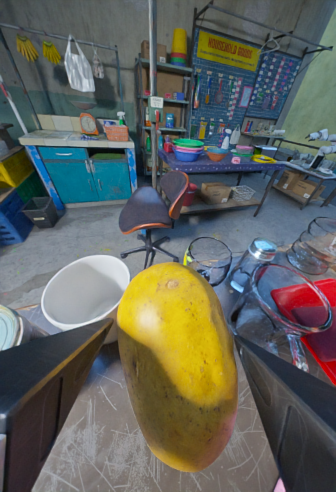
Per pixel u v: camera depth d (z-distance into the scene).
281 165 1.778
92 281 0.200
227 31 2.244
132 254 1.515
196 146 1.360
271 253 0.212
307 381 0.057
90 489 0.124
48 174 1.705
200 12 1.910
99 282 0.207
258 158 1.876
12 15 1.636
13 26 1.340
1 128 1.471
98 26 1.855
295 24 2.445
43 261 1.359
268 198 2.883
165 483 0.128
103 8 1.788
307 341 0.219
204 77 2.461
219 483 0.131
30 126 2.205
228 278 0.294
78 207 2.068
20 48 1.383
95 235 1.678
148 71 2.228
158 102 1.058
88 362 0.066
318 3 2.374
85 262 0.178
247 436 0.151
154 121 1.122
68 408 0.054
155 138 1.254
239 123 3.114
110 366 0.182
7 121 2.103
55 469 0.129
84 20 1.798
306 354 0.209
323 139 2.521
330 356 0.196
